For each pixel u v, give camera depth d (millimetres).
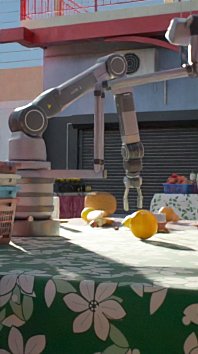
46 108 1959
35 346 1012
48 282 1015
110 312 960
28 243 1652
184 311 911
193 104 12413
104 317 964
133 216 1810
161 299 930
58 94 1978
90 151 13416
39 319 1012
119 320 953
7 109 13820
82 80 2025
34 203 1885
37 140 1919
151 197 12807
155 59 12472
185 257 1345
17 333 1027
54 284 1009
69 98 1998
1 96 19324
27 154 1907
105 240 1775
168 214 2761
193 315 905
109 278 1022
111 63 2067
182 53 7779
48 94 1968
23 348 1020
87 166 13450
